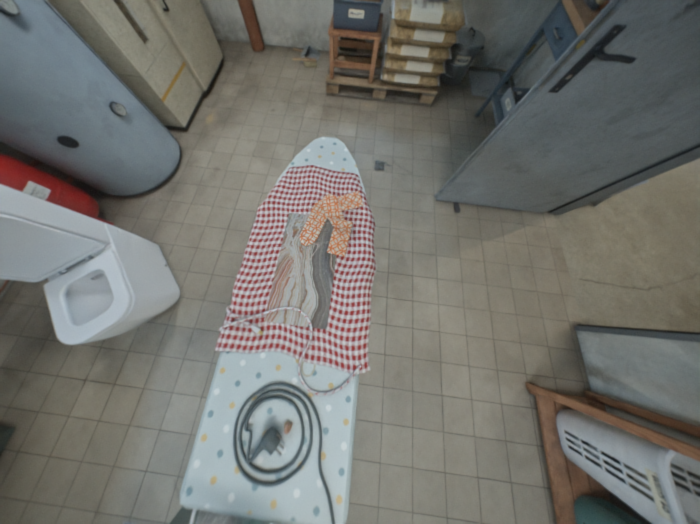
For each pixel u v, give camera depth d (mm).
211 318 1351
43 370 1232
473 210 1671
